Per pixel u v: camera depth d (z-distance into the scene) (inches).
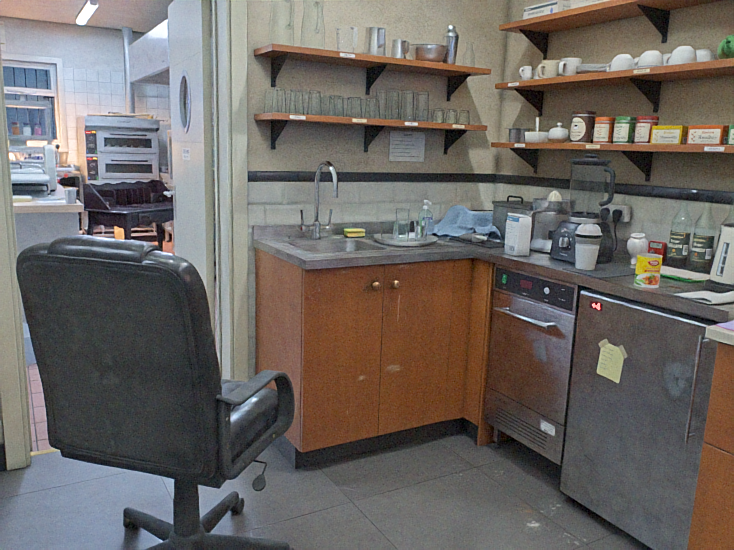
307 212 117.61
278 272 103.55
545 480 102.49
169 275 55.76
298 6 109.38
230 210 110.24
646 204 106.33
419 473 103.36
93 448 65.84
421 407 110.88
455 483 100.62
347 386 102.30
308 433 100.32
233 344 115.27
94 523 86.97
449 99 128.20
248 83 107.63
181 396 60.63
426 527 88.64
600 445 88.86
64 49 318.29
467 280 110.71
